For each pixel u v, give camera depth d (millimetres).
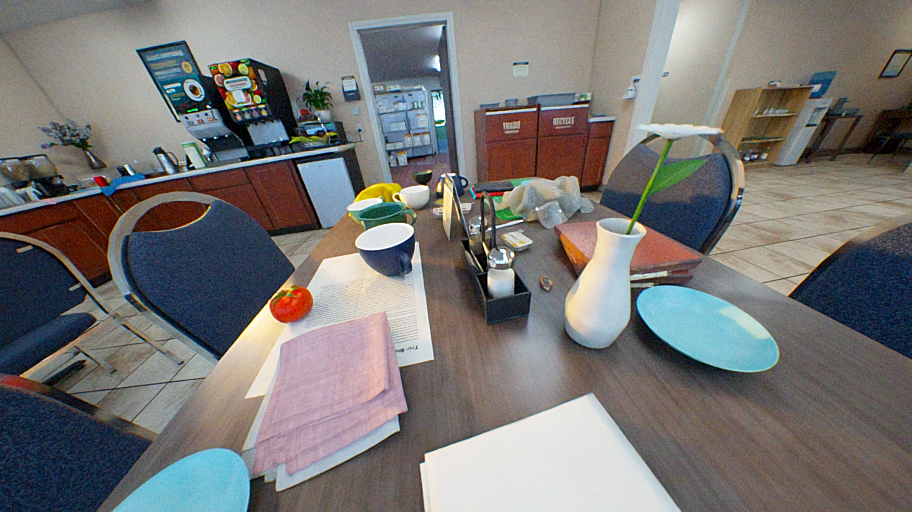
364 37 3570
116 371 1137
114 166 2520
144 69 2125
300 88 2417
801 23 2549
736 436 153
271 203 2477
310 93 2285
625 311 203
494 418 188
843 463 130
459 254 434
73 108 2182
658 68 1935
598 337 216
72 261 1886
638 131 2215
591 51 2541
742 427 157
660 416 172
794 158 3189
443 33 2428
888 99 3195
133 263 405
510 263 254
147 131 2399
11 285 669
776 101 3027
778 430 151
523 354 239
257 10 2038
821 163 3241
